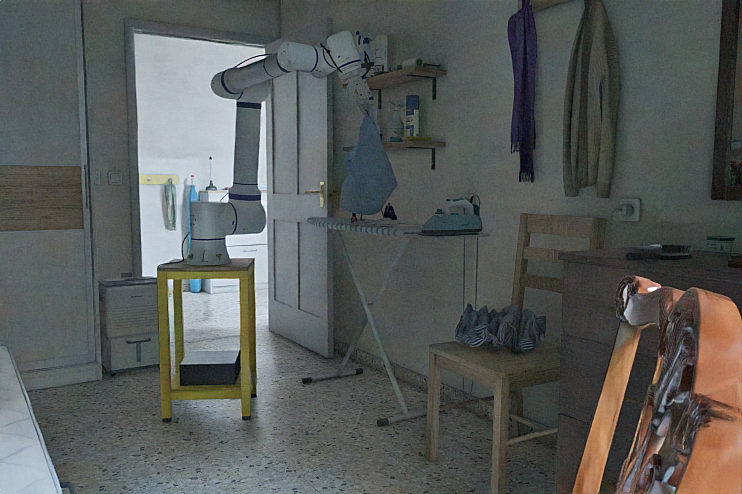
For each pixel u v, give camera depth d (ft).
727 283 5.141
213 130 21.060
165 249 20.567
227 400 10.511
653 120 7.217
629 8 7.393
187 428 9.304
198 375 9.681
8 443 4.030
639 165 7.393
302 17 14.074
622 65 7.509
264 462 8.176
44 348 11.176
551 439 8.678
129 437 8.968
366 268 12.431
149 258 20.323
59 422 9.522
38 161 10.869
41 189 10.931
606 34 7.447
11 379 5.390
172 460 8.227
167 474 7.831
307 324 13.697
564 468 6.651
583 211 8.084
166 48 20.029
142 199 20.047
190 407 10.179
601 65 7.305
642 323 1.965
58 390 10.992
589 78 7.478
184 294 20.556
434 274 10.673
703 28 6.688
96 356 11.591
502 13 9.065
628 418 5.976
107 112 13.167
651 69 7.204
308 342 13.702
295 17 14.351
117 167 13.365
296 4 14.277
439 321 10.629
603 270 6.120
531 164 8.660
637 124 7.387
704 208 6.782
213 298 19.858
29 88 10.701
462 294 10.108
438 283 10.597
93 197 11.231
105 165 13.237
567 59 8.165
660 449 1.171
